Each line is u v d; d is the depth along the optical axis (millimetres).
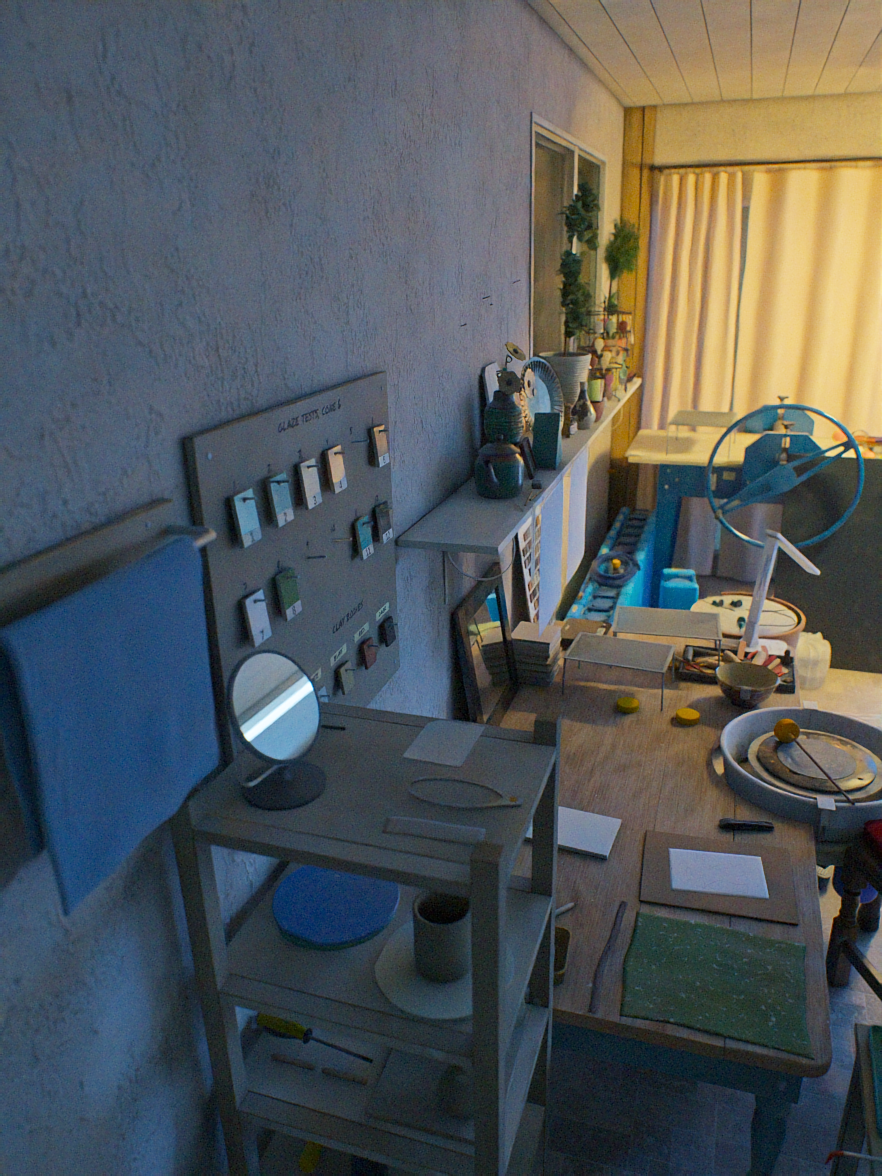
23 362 879
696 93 4096
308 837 1130
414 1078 1371
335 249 1521
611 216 4378
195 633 1033
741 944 1795
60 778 833
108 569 1003
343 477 1549
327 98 1439
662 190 4487
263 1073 1399
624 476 5126
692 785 2336
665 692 2828
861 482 3718
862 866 2126
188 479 1169
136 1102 1179
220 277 1197
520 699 2809
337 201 1509
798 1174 1820
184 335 1130
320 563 1537
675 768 2415
